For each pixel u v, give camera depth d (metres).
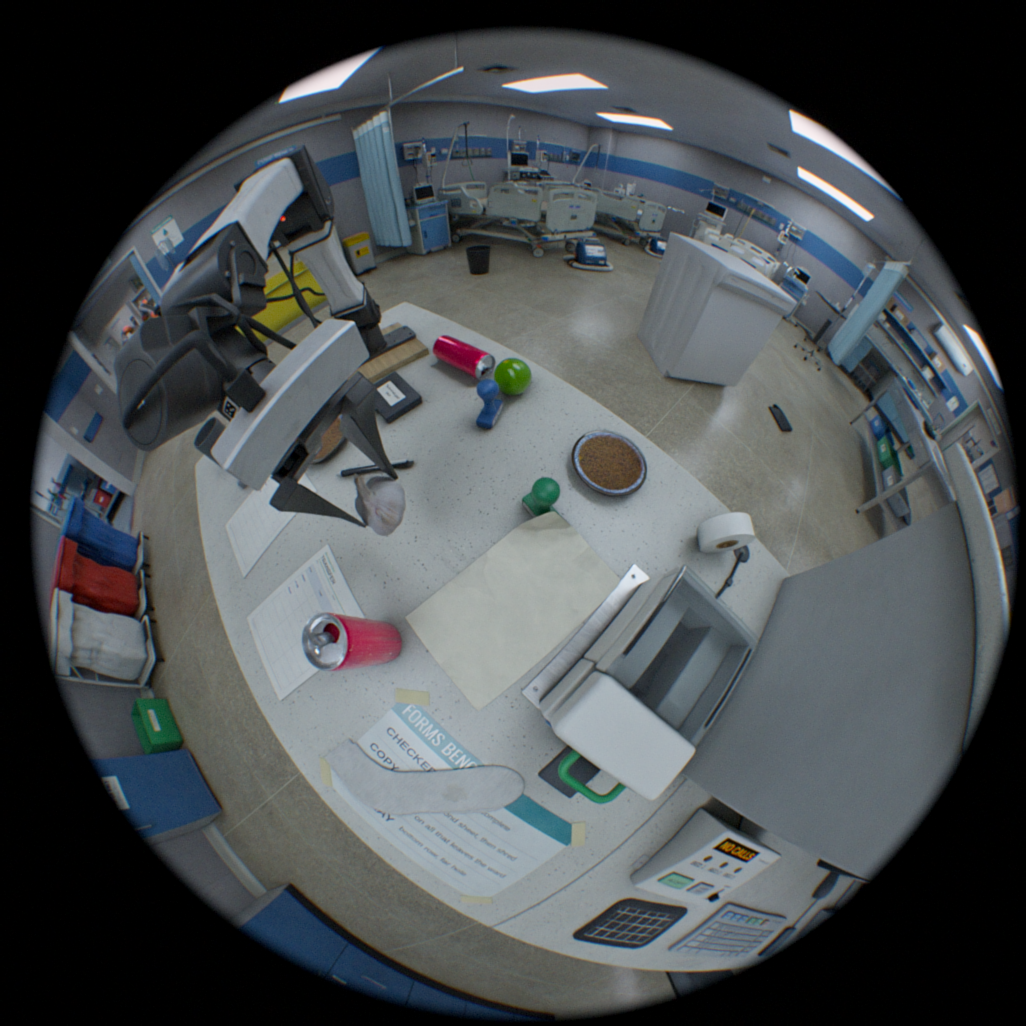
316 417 0.139
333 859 0.504
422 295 2.022
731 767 0.187
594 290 2.129
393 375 0.471
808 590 0.277
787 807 0.092
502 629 0.326
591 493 0.401
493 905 0.158
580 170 2.848
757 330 1.094
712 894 0.117
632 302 2.079
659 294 1.371
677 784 0.244
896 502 0.982
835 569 0.240
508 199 1.830
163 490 1.187
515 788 0.247
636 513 0.392
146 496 1.157
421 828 0.215
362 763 0.243
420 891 0.497
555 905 0.159
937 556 0.075
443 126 1.200
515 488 0.400
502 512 0.385
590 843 0.213
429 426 0.441
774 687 0.226
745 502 1.270
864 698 0.100
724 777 0.183
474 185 2.386
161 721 0.468
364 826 0.203
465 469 0.410
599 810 0.235
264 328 0.115
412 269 2.385
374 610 0.327
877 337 1.637
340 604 0.325
